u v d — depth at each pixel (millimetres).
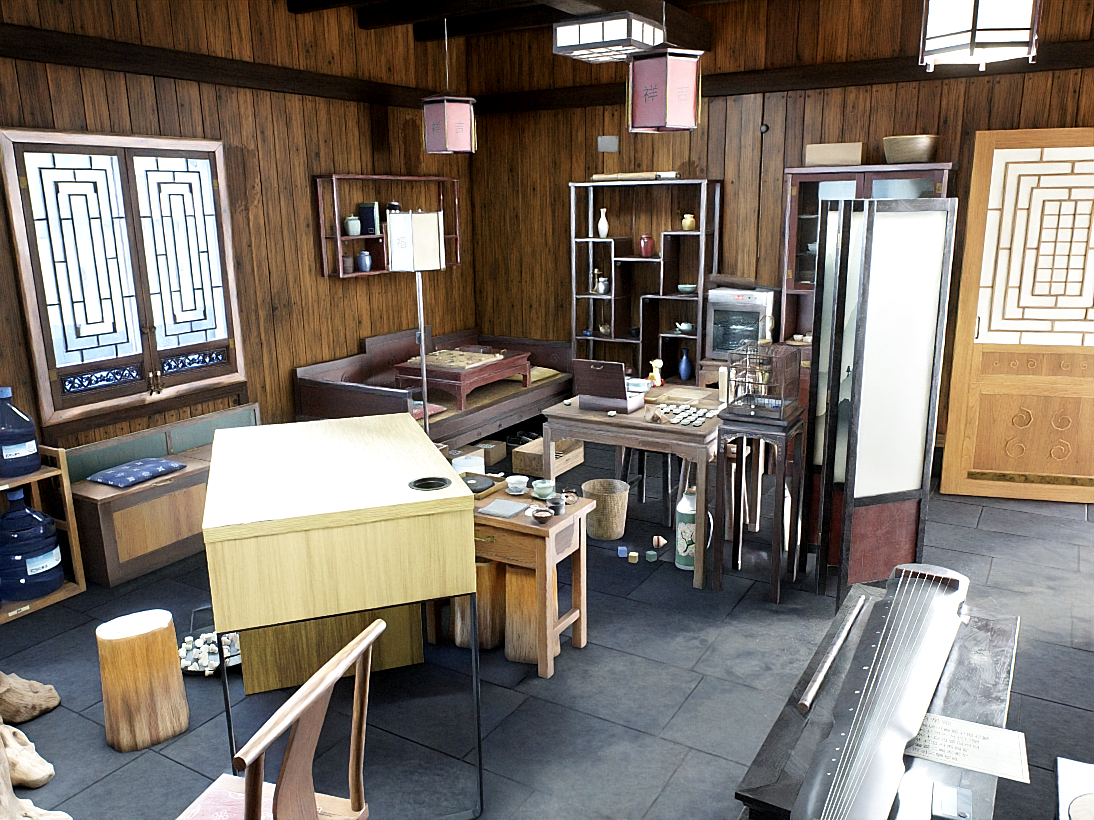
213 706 3120
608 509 4519
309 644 3218
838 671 2018
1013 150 4680
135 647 2807
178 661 2944
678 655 3419
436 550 2285
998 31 2955
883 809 1501
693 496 4136
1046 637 3514
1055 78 4754
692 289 5880
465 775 2723
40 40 3925
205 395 4917
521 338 6830
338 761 2801
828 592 3944
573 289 6221
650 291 6275
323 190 5540
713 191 5875
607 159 6226
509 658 3393
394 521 2229
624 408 4126
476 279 7044
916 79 5076
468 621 3473
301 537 2159
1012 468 5063
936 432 5466
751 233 5779
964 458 5117
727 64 5647
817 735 1779
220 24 4755
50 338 4121
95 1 4151
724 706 3070
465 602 3460
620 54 4709
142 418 4612
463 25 5902
